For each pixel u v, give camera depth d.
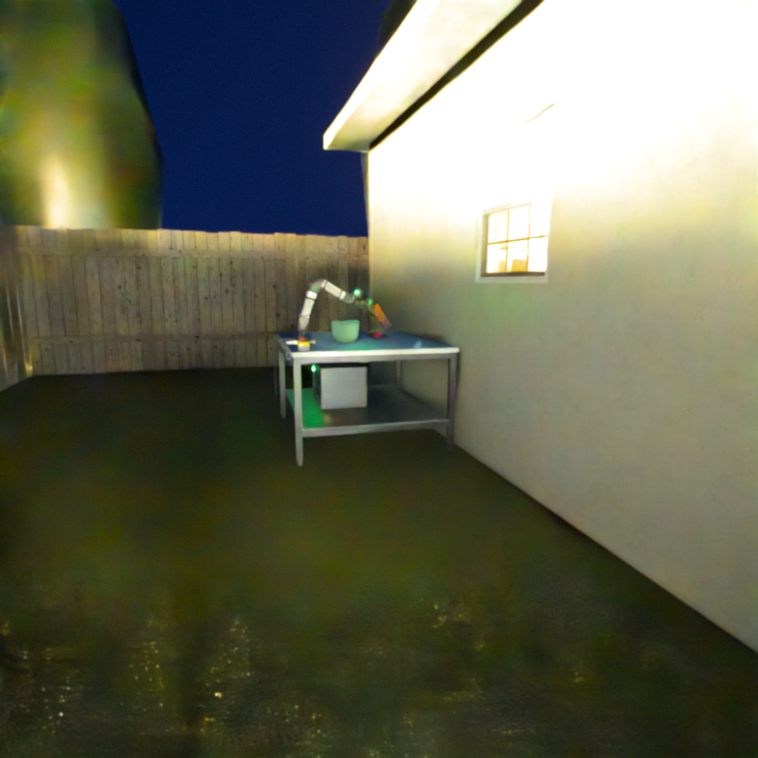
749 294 1.606
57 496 2.928
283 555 2.207
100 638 1.764
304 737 1.324
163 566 2.213
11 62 8.140
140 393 5.650
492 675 1.537
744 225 1.611
